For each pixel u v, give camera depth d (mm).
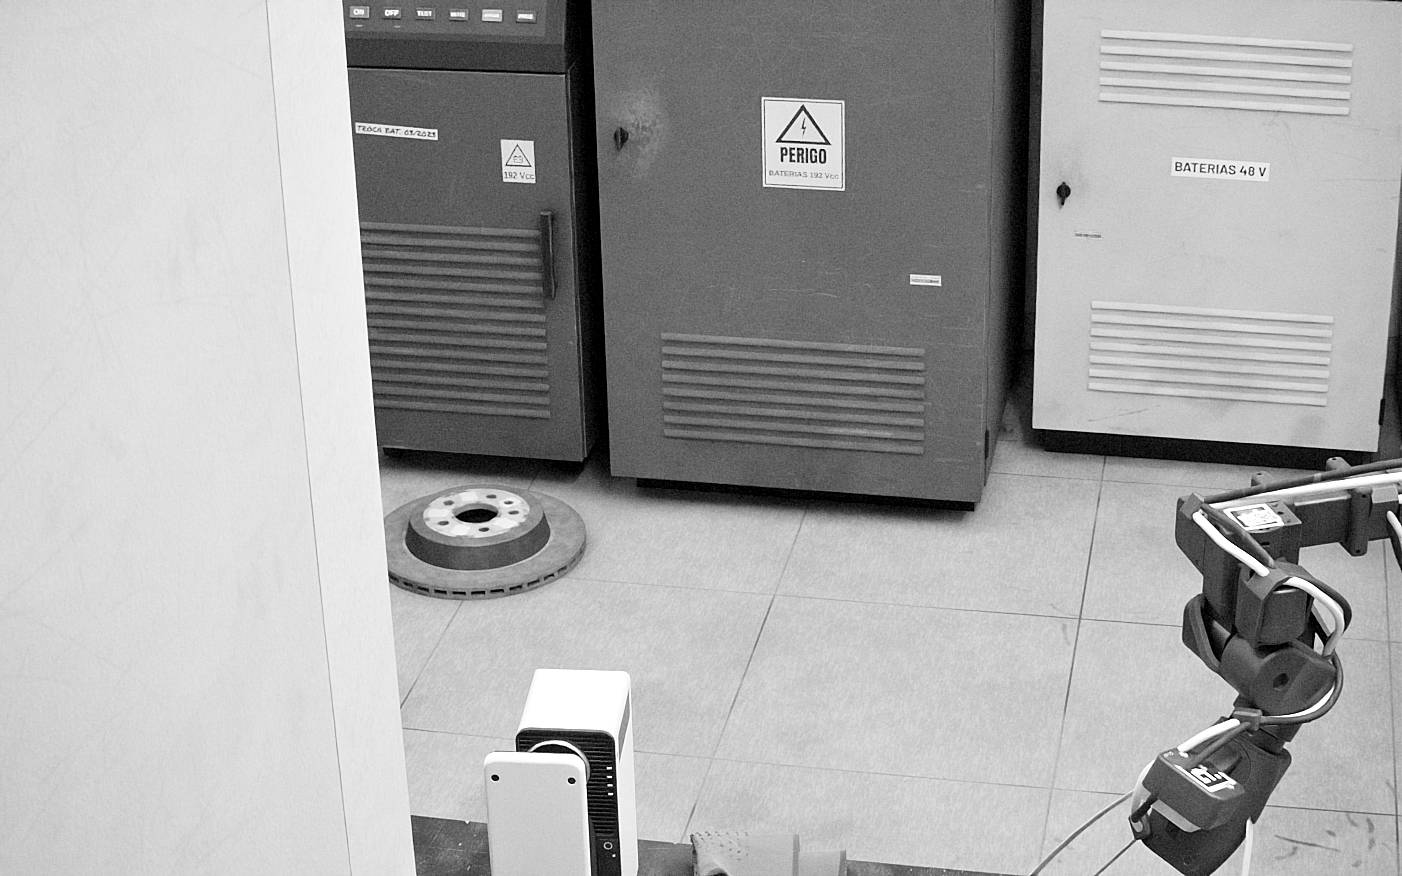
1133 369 4095
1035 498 4094
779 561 3930
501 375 4063
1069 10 3868
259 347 800
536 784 1740
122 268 694
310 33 827
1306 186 3906
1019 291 4397
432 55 3856
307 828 872
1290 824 3257
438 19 3840
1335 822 3256
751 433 3977
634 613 3798
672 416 3993
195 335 749
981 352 3840
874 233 3795
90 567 687
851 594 3832
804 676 3626
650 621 3775
